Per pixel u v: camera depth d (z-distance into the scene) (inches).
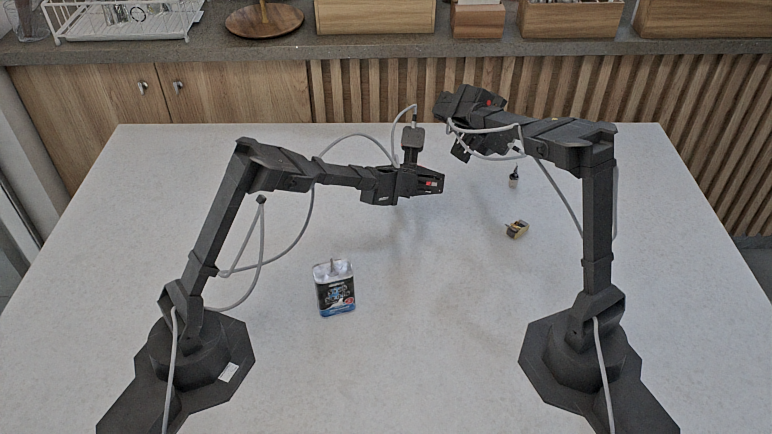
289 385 38.18
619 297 35.23
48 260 46.88
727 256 46.34
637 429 33.38
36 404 37.28
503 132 35.92
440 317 42.19
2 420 36.45
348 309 42.30
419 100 65.82
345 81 64.00
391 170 41.35
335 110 65.64
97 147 68.79
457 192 52.66
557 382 37.69
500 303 43.08
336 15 58.86
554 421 36.06
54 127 66.71
